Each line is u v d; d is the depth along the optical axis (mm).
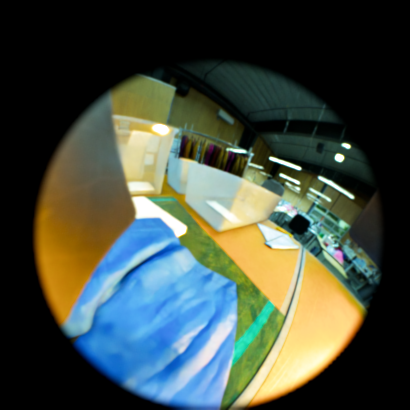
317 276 289
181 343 86
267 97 2146
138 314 97
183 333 97
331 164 4282
